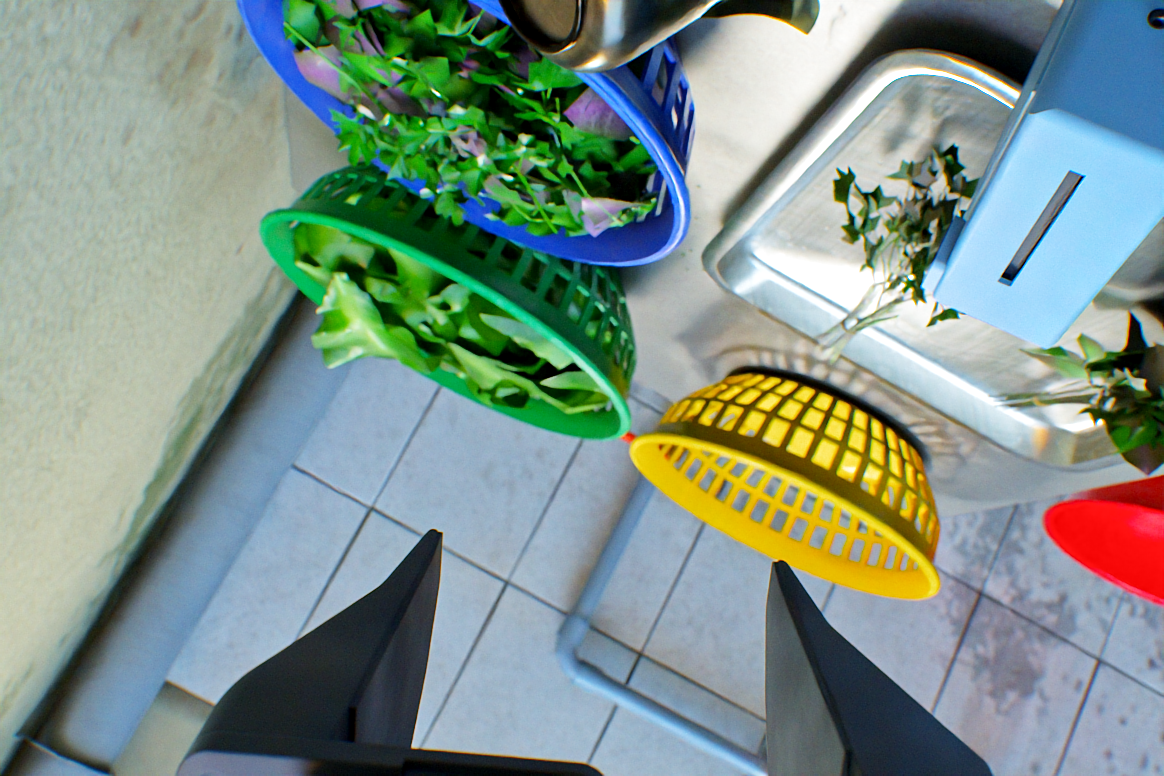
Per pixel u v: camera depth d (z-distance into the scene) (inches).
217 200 37.61
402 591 9.00
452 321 32.27
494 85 22.31
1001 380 29.72
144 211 31.64
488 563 64.94
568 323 30.96
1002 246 15.15
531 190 23.45
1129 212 13.35
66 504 39.81
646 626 66.03
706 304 34.19
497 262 30.71
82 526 43.49
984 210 14.63
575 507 66.45
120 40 24.62
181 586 55.16
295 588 62.68
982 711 69.05
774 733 9.49
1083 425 29.74
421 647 9.54
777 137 24.78
